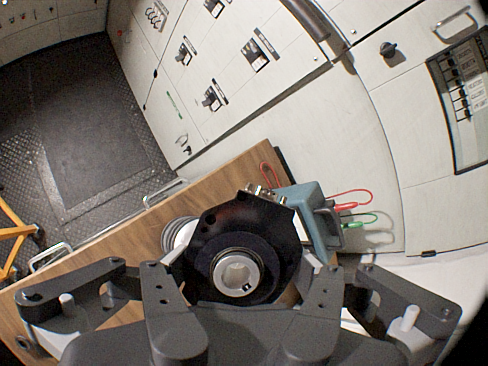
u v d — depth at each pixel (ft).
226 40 1.430
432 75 0.391
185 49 1.860
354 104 0.931
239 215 0.321
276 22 1.025
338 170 1.207
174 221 0.917
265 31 1.127
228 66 1.560
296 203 0.898
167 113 2.868
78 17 2.847
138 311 0.713
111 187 3.330
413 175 0.664
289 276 0.272
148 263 0.240
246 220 0.316
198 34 1.634
